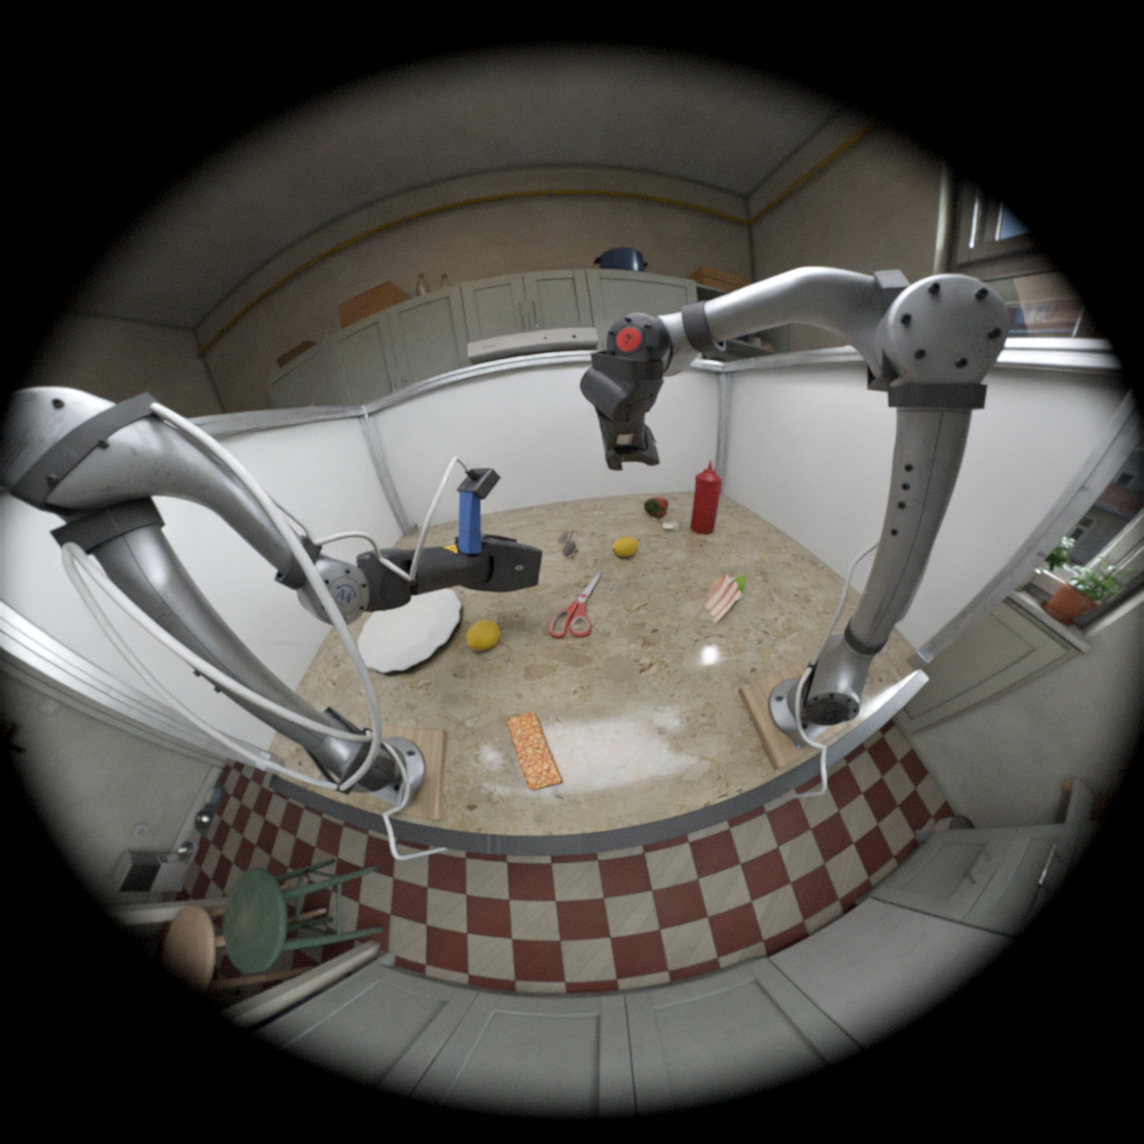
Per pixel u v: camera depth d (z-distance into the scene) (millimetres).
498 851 159
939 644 168
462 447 806
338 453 535
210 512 169
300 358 512
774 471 645
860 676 139
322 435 448
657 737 278
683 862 420
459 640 459
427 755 254
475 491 278
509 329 746
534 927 249
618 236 469
